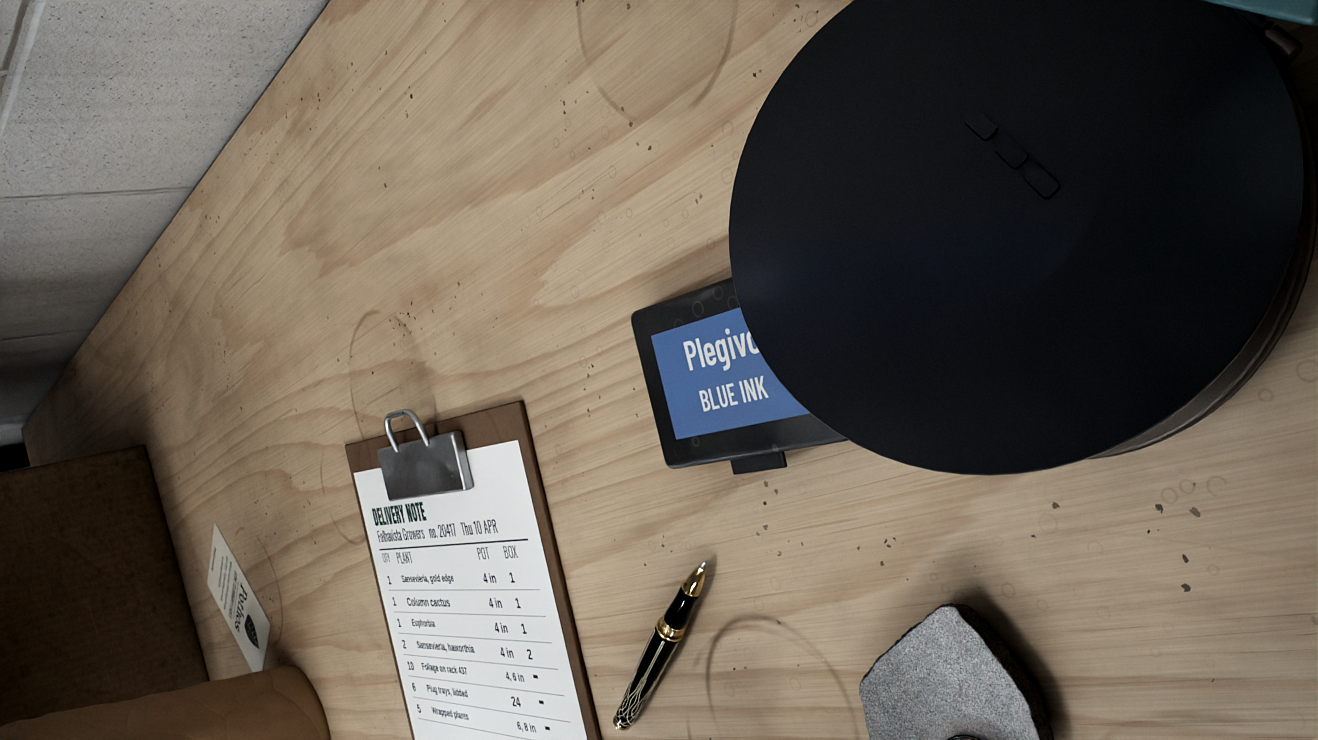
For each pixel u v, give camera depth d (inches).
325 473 30.70
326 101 26.77
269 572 35.43
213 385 36.37
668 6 17.40
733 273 12.27
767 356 11.89
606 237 19.56
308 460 31.44
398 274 25.55
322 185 27.73
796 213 11.97
